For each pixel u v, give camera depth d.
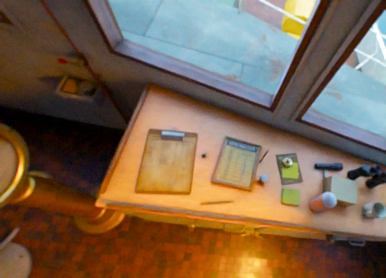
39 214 1.462
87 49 0.982
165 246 1.588
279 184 1.075
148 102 1.056
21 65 1.125
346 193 1.057
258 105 1.058
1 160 0.710
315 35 0.666
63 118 1.644
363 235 1.062
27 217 1.439
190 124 1.071
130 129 0.964
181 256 1.590
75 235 1.470
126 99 1.323
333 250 1.924
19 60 1.091
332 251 1.918
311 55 0.743
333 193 1.037
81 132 1.739
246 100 1.045
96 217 1.424
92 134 1.756
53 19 0.814
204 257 1.628
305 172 1.143
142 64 0.986
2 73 1.202
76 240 1.461
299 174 1.123
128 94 1.264
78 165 1.641
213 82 1.021
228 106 1.136
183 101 1.111
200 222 1.173
